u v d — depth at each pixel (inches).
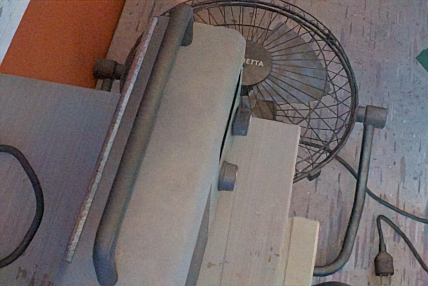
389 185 44.90
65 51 40.52
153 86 17.24
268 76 43.47
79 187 23.19
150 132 16.73
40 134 24.22
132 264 16.56
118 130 18.52
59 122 24.50
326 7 52.81
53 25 37.49
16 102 24.90
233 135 22.13
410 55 50.62
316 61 44.33
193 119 18.76
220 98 19.23
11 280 21.40
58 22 38.24
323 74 44.04
